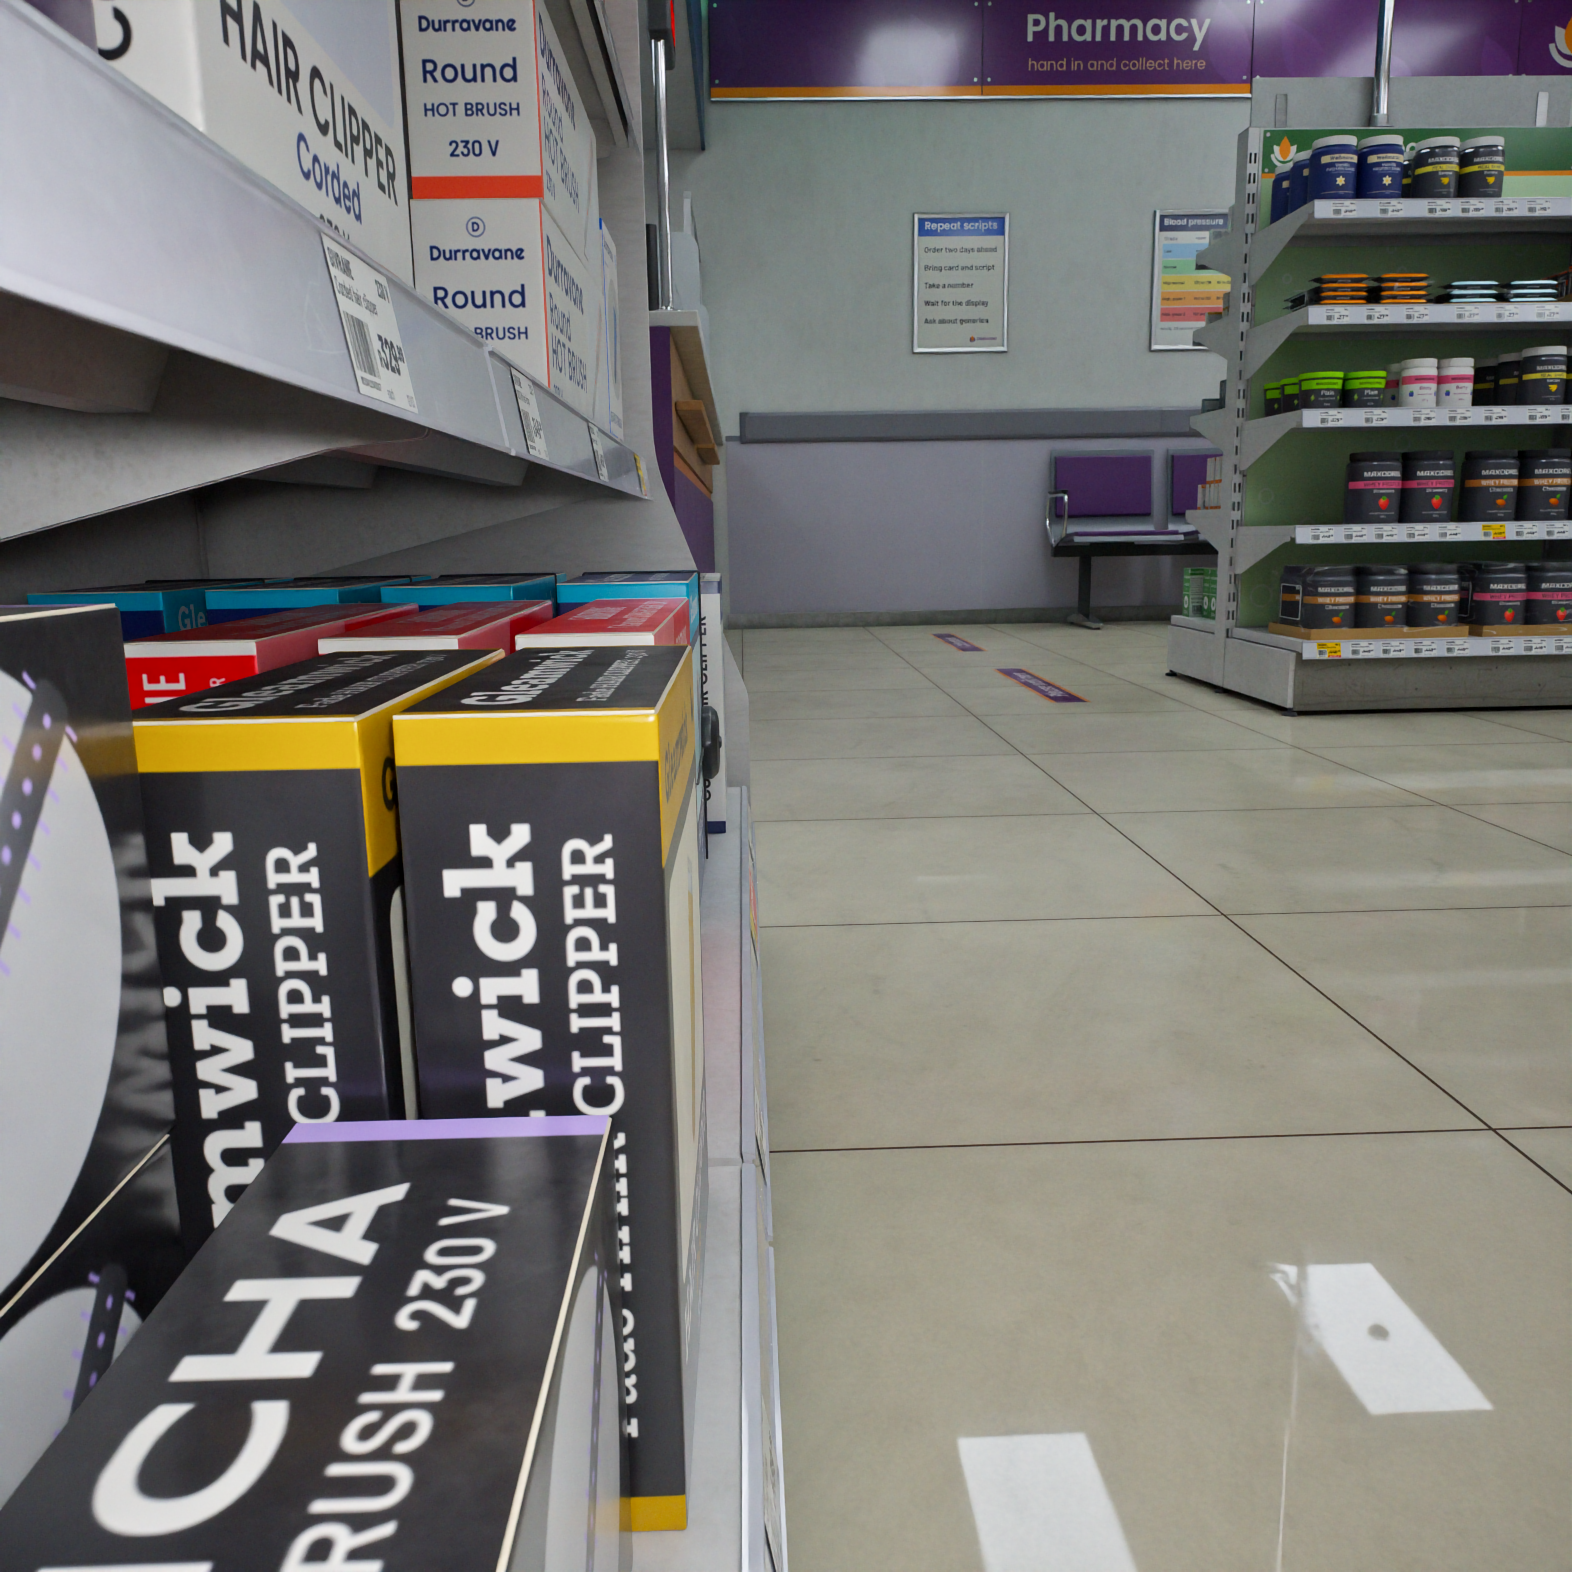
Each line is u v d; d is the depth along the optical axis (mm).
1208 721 3240
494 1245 282
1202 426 3896
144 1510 206
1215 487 3909
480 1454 218
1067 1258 882
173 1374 240
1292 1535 638
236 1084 348
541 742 335
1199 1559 624
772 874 1876
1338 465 3626
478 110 827
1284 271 3522
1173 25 6056
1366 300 3251
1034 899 1728
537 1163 318
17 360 424
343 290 331
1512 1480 672
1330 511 3650
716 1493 395
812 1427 720
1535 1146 1027
